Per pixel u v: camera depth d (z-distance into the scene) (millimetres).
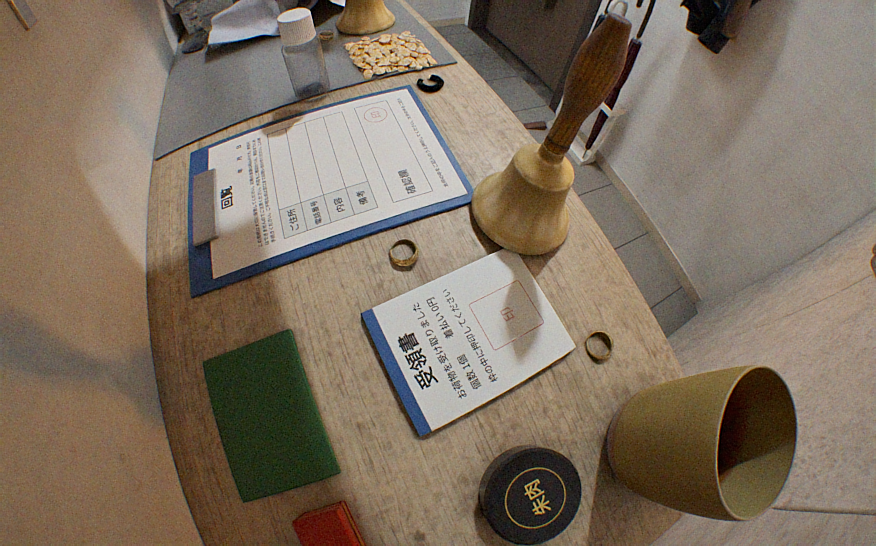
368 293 222
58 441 79
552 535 148
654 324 223
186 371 190
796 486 127
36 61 87
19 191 88
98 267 158
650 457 133
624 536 159
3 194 75
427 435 187
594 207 1379
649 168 1214
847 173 433
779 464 96
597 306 227
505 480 162
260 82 312
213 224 230
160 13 303
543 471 164
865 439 89
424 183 258
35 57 85
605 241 251
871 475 62
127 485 112
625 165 1337
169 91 311
